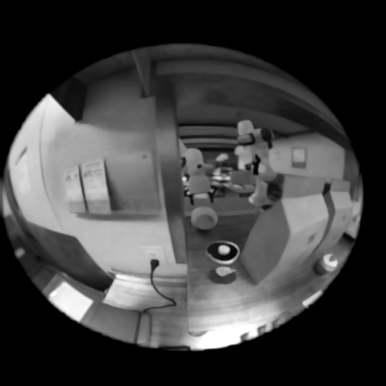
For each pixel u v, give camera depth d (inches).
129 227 10.78
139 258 12.83
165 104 6.33
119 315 5.17
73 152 7.83
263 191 34.59
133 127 7.23
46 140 6.81
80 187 8.73
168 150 7.83
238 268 9.96
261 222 8.35
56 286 8.16
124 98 6.01
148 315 7.21
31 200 10.70
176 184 8.80
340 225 5.20
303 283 4.50
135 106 6.45
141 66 3.00
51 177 8.85
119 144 7.76
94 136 7.36
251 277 8.12
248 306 4.83
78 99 4.87
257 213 17.47
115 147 7.85
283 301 3.79
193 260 12.32
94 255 13.88
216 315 4.66
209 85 5.86
